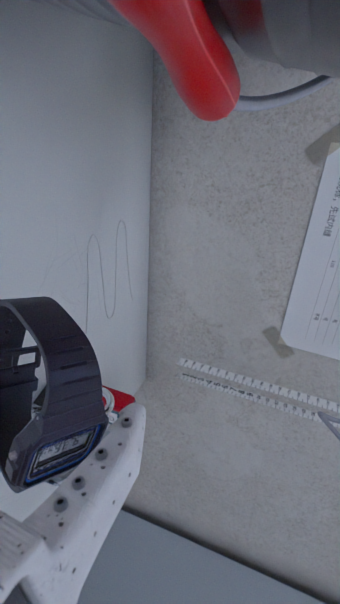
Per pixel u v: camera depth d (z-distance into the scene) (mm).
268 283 407
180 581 600
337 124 321
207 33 103
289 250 383
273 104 180
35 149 241
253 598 586
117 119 318
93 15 157
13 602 88
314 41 107
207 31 103
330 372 427
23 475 122
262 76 326
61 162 266
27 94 225
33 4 215
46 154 251
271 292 410
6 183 226
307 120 328
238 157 362
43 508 108
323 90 314
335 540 543
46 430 117
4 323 153
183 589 591
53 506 108
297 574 609
